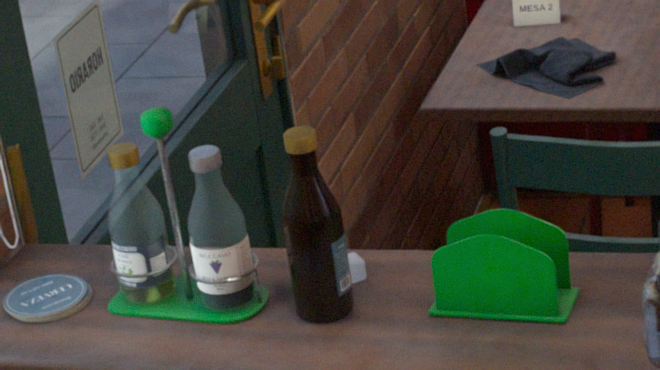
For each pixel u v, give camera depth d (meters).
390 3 3.558
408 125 3.706
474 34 3.323
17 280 1.887
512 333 1.650
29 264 1.920
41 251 1.946
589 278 1.727
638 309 1.658
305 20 3.027
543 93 3.018
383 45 3.508
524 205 4.321
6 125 2.006
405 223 3.675
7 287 1.875
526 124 4.304
